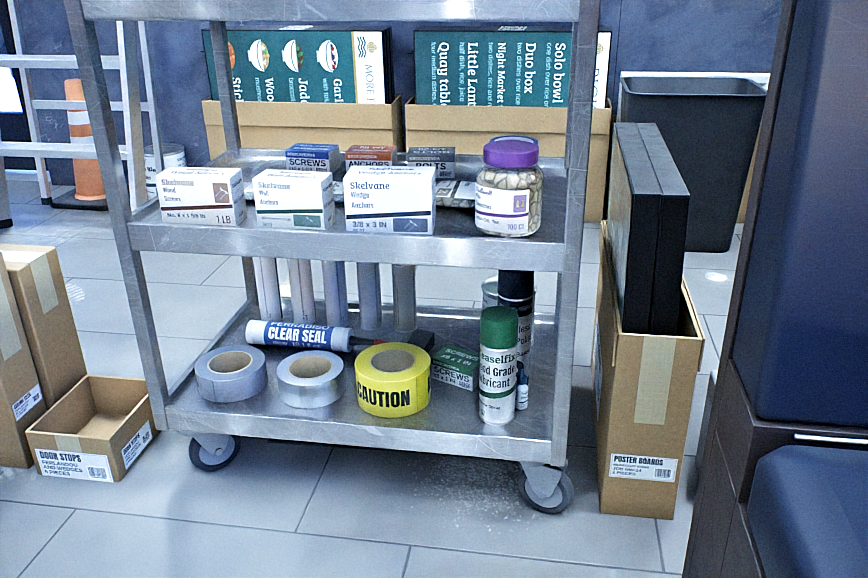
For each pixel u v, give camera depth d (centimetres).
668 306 112.3
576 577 116.0
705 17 241.7
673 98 211.8
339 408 131.0
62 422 145.9
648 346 113.4
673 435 119.6
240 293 210.7
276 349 150.1
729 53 245.2
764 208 75.9
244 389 133.0
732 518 81.1
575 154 98.1
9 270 134.1
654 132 137.8
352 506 131.2
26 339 139.0
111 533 126.0
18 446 139.4
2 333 132.7
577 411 156.3
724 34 243.0
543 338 152.7
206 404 132.7
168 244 114.3
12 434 138.3
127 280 118.1
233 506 131.6
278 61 252.2
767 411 74.7
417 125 253.3
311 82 253.6
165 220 117.7
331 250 110.3
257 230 110.9
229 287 214.5
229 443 139.8
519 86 243.2
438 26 249.2
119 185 111.5
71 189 301.5
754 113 210.7
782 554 64.4
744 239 82.5
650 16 244.2
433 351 148.5
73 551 122.4
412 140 256.3
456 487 135.3
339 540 123.8
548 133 247.9
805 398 73.6
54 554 121.9
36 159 271.7
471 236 107.0
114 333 190.3
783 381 73.4
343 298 155.7
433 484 136.1
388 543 123.1
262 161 151.2
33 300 138.4
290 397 130.8
